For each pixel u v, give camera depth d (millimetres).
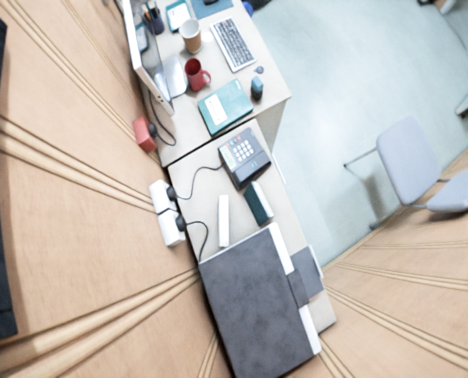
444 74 1795
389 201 1587
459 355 311
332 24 1918
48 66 315
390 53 1845
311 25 1919
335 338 696
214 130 914
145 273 452
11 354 126
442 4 1904
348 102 1754
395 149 1190
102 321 267
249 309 646
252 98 960
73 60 417
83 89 436
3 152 189
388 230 1375
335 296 1008
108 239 361
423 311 513
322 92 1778
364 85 1782
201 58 1011
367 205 1590
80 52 463
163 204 671
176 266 668
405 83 1779
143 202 595
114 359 257
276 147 1702
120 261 374
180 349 463
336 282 1163
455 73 1797
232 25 1035
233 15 1057
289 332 628
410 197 1135
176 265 672
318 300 795
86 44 512
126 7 641
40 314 176
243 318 641
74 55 427
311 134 1711
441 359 340
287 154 1688
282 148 1699
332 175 1644
